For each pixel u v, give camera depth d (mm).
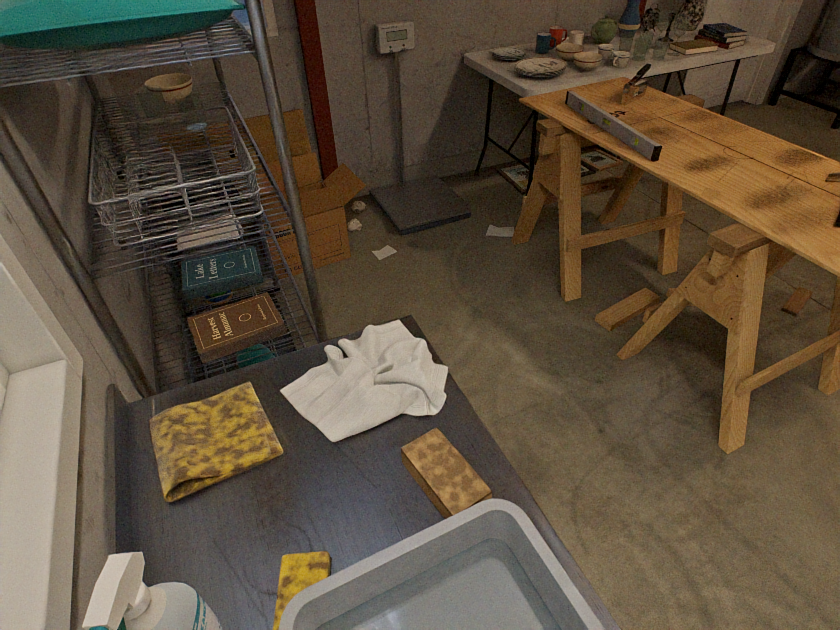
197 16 908
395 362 1068
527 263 2723
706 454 1851
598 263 2710
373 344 1093
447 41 2924
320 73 2697
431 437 892
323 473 896
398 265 2733
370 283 2623
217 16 923
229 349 1386
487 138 3271
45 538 576
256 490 874
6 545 571
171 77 1778
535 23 3078
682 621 1455
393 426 966
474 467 899
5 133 802
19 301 707
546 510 1707
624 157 1900
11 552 565
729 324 1652
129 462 920
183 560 790
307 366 1084
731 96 4283
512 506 684
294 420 981
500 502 688
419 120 3143
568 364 2186
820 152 3621
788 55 4048
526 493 861
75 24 837
